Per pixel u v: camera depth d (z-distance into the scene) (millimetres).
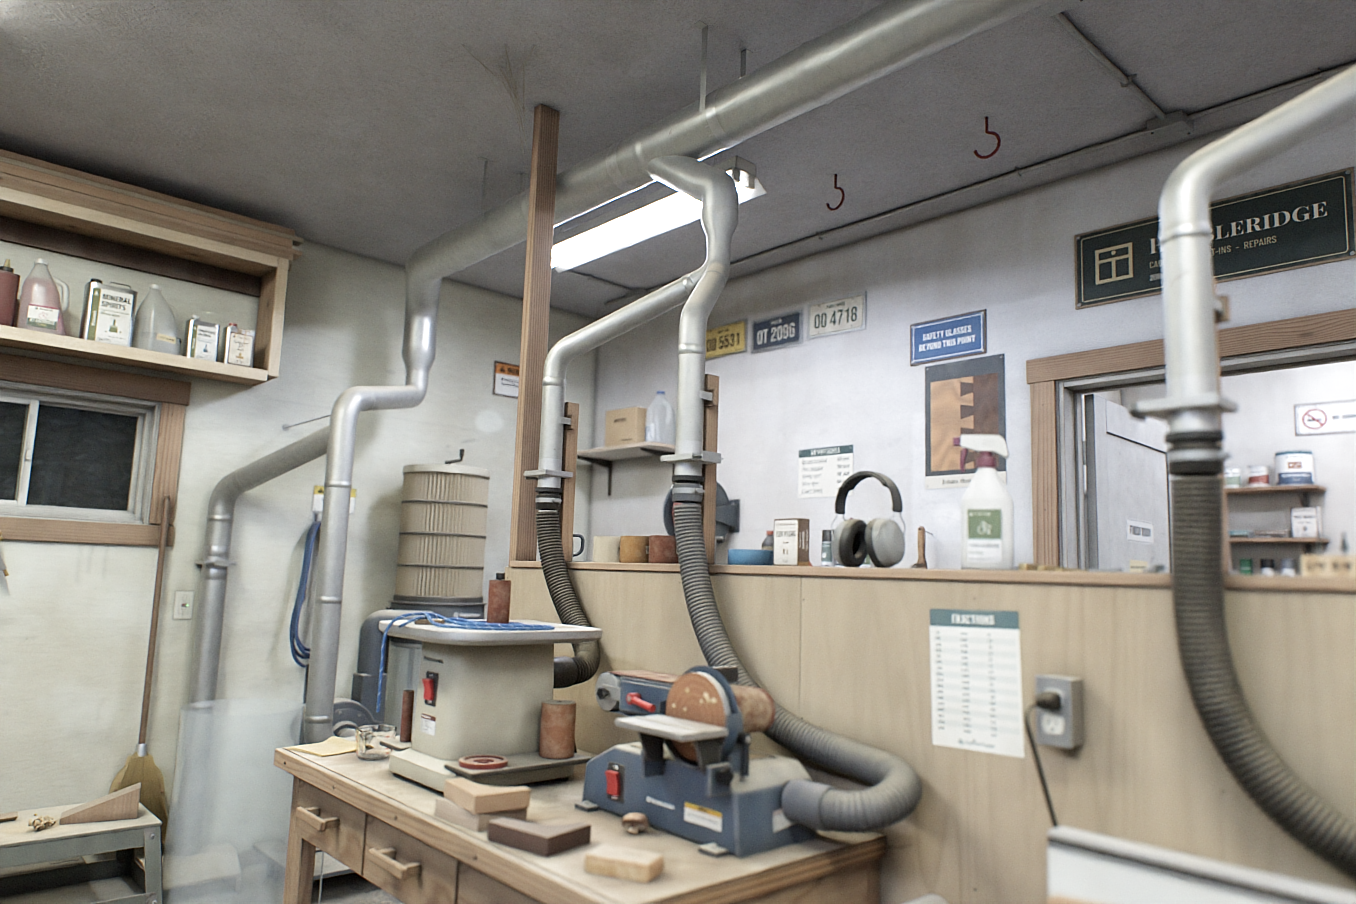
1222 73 2611
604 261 4361
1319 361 2729
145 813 3094
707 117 2436
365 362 4375
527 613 2615
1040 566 1512
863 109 2879
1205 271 1302
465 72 2745
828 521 3933
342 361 4298
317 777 2038
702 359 2102
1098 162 3179
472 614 4091
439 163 3368
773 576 1938
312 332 4211
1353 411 4829
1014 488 3318
